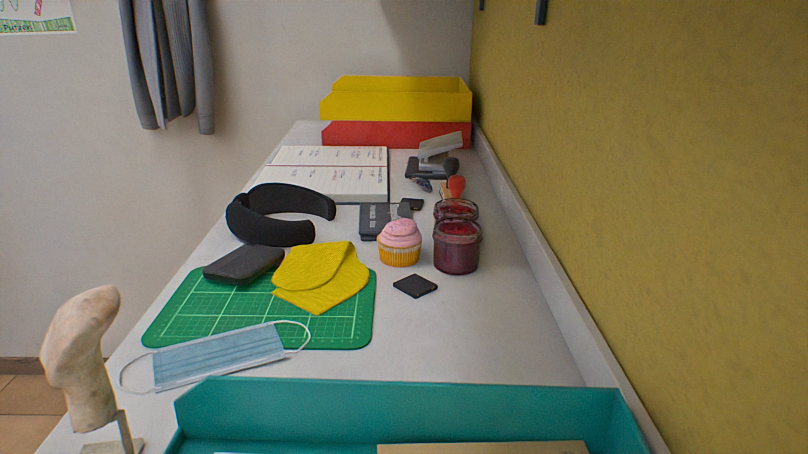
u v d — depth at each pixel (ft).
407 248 2.323
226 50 4.778
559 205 2.118
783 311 0.888
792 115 0.872
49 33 4.708
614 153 1.587
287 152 3.897
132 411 1.544
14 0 4.601
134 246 5.535
